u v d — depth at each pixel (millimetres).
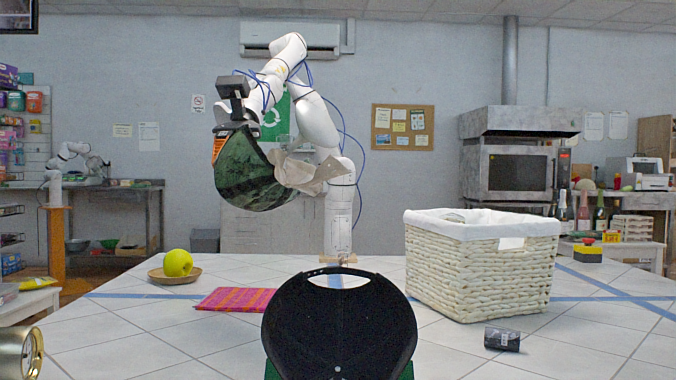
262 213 4515
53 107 4857
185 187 4970
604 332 947
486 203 4439
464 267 991
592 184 4512
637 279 1400
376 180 5055
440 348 861
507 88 4741
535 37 5036
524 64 5049
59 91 4850
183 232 4998
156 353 814
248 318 1010
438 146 5062
